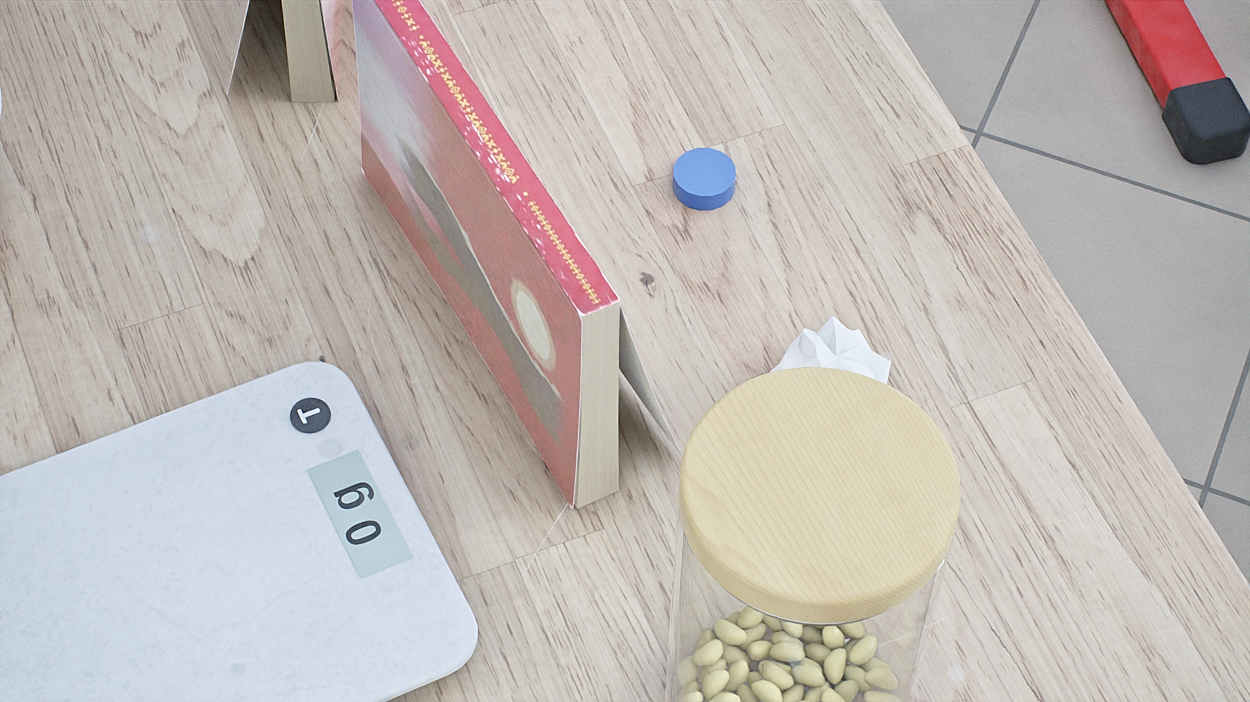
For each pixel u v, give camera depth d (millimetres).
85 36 1242
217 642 1027
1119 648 1052
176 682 1016
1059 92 2442
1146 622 1059
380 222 1177
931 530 873
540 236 996
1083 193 2369
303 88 1211
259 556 1051
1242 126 2365
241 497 1067
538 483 1095
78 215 1177
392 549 1053
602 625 1055
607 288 982
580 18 1254
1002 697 1038
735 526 873
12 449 1101
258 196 1185
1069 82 2449
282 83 1226
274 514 1063
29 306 1146
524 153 1203
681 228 1178
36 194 1184
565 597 1062
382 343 1137
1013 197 2365
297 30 1178
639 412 1117
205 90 1223
